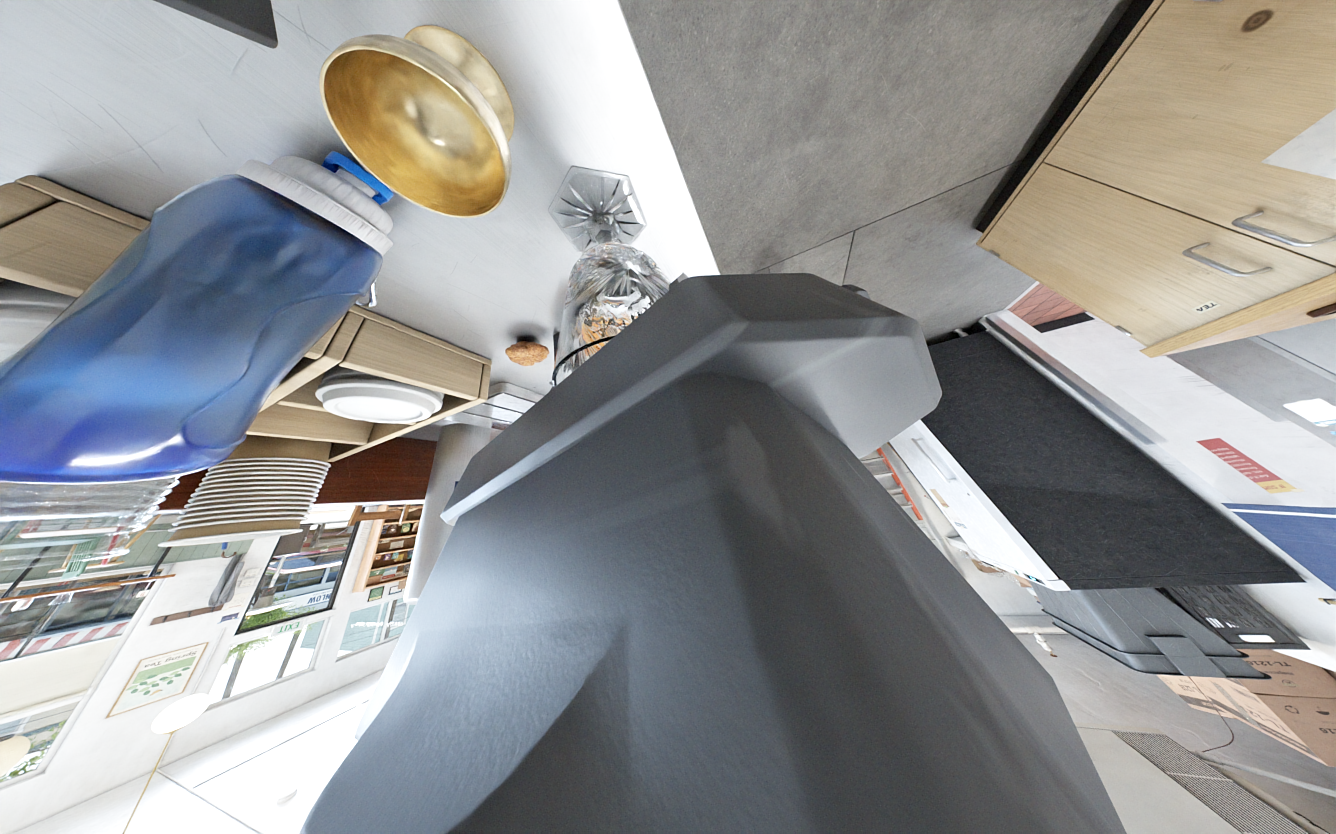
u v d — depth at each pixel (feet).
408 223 0.581
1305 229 1.786
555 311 0.885
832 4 1.860
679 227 0.681
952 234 3.910
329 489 1.318
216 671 11.814
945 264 4.483
